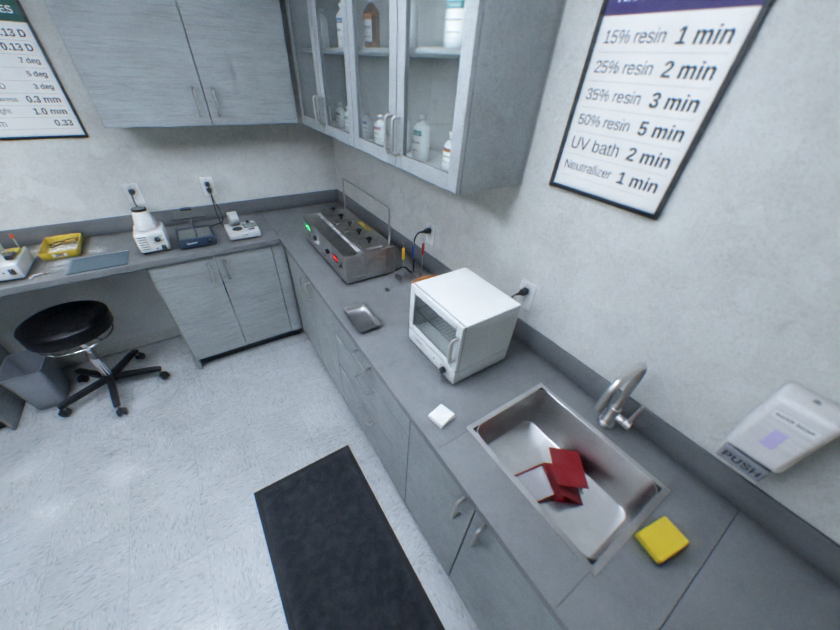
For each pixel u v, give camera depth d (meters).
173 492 1.722
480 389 1.220
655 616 0.728
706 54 0.700
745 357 0.810
